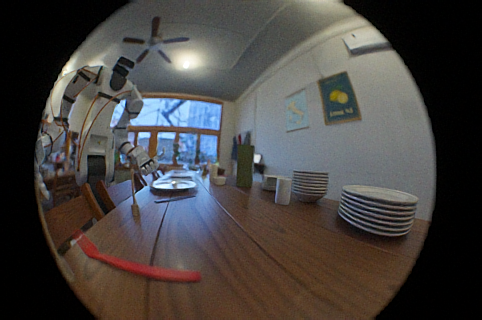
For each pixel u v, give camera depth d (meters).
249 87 3.106
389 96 0.341
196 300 0.070
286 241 0.184
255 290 0.088
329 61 0.928
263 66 2.134
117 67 0.251
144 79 2.170
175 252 0.140
